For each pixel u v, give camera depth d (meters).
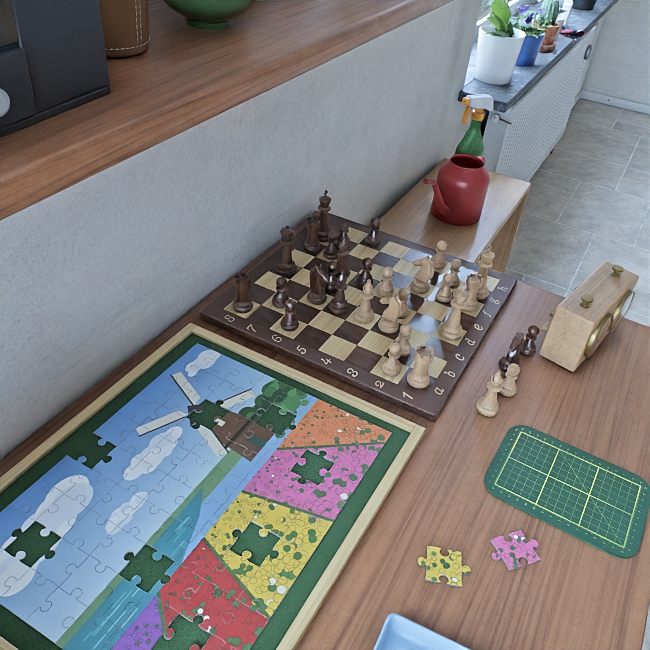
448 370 0.909
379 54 1.270
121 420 0.798
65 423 0.799
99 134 0.418
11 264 0.669
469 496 0.761
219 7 0.585
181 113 0.476
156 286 0.904
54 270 0.724
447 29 1.557
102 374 0.869
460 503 0.752
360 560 0.686
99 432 0.781
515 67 2.028
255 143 0.993
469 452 0.813
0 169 0.371
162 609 0.620
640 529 0.741
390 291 1.029
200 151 0.879
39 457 0.744
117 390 0.832
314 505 0.725
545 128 2.719
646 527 0.746
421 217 1.596
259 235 1.111
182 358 0.893
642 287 2.494
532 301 1.077
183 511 0.706
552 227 2.806
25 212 0.660
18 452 0.760
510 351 0.921
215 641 0.601
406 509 0.740
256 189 1.046
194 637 0.605
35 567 0.643
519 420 0.863
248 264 1.097
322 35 0.629
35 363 0.751
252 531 0.696
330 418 0.828
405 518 0.731
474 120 1.684
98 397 0.821
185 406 0.825
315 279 0.984
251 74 0.536
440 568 0.683
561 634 0.641
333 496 0.736
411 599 0.657
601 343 1.004
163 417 0.807
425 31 1.437
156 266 0.887
